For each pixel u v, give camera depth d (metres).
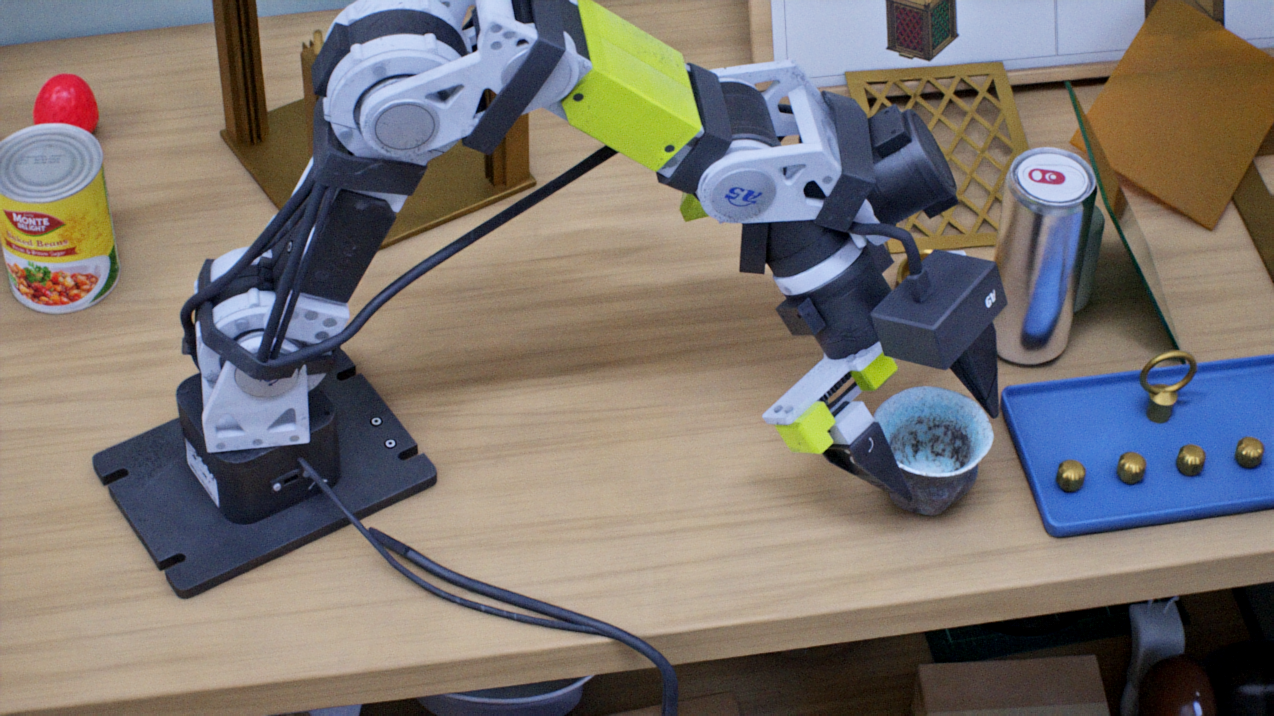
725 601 1.545
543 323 1.701
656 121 1.401
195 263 1.733
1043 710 2.072
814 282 1.505
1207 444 1.634
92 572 1.547
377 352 1.680
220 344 1.468
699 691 2.240
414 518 1.584
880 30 1.842
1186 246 1.767
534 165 1.807
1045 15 1.859
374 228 1.427
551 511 1.590
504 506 1.592
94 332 1.687
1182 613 2.306
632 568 1.560
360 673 1.505
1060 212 1.580
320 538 1.571
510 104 1.363
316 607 1.534
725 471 1.616
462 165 1.796
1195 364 1.619
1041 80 1.862
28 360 1.668
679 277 1.733
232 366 1.476
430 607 1.536
